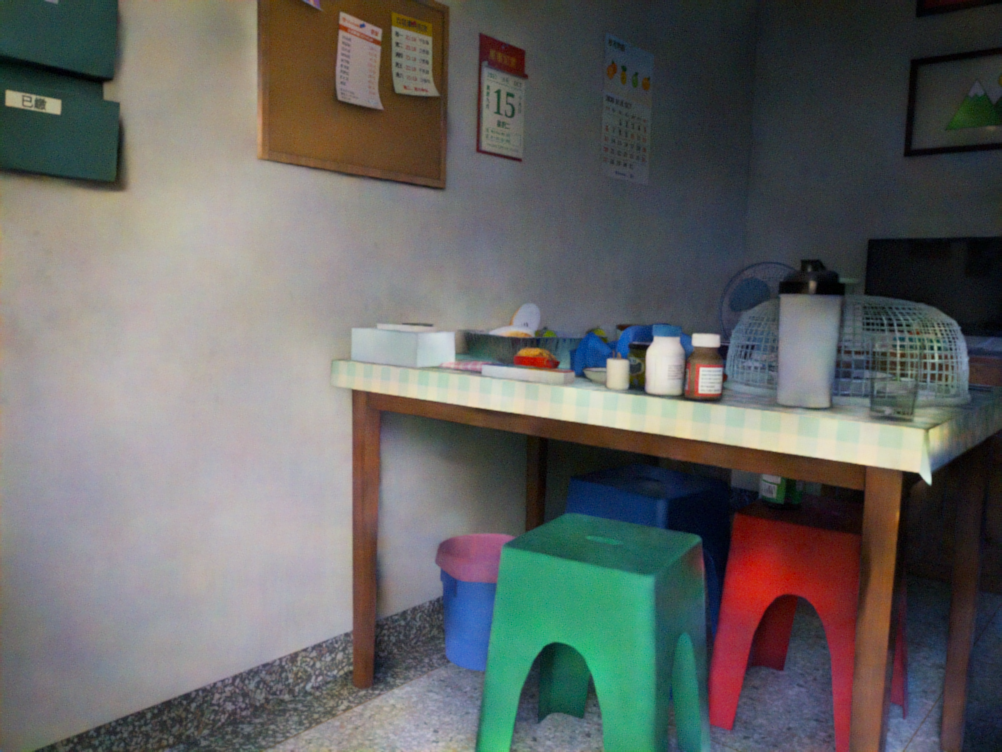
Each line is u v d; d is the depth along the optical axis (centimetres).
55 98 132.3
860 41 316.7
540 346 181.1
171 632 162.6
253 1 164.3
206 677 169.5
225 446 168.2
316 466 186.5
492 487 235.1
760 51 341.4
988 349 267.6
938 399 131.7
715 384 130.0
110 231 146.8
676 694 167.8
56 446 142.9
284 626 183.5
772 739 174.3
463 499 226.0
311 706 182.4
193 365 161.3
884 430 111.1
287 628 184.2
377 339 179.3
